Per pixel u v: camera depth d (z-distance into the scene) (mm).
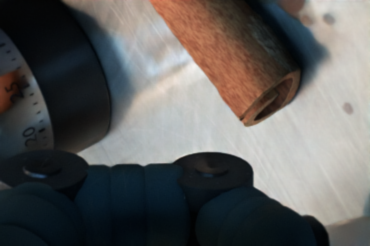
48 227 114
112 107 348
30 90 321
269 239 115
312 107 256
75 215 121
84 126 342
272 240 115
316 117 256
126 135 349
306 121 260
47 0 343
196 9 247
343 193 261
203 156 132
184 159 131
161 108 320
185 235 126
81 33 337
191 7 248
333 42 237
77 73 333
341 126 249
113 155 364
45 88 325
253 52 241
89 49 336
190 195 124
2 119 315
